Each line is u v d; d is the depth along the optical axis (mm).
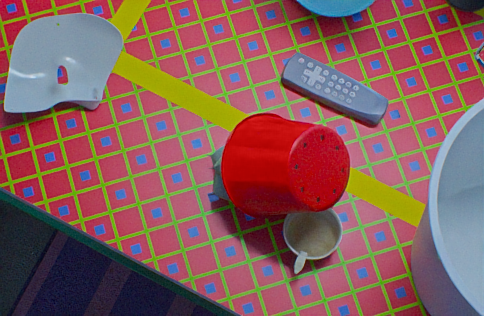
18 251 1985
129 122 1256
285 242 1205
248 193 1128
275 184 1086
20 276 1968
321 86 1253
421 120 1261
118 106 1263
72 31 1276
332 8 1309
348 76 1259
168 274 1190
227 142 1143
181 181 1230
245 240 1206
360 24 1306
